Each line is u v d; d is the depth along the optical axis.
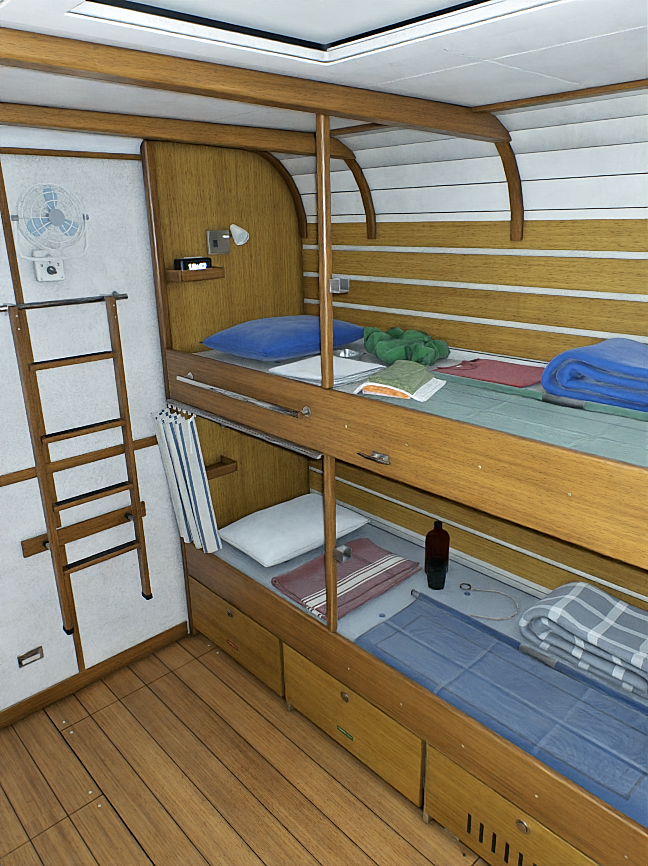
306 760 2.194
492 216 2.101
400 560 2.502
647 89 1.476
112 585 2.554
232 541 2.602
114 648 2.625
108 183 2.198
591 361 1.686
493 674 1.902
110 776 2.146
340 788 2.083
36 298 2.117
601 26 1.000
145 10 0.976
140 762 2.199
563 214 1.927
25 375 2.027
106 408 2.372
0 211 1.985
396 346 2.221
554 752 1.619
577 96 1.514
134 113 1.712
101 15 0.908
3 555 2.227
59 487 2.313
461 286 2.265
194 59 1.153
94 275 2.233
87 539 2.435
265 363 2.284
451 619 2.161
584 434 1.477
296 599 2.288
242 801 2.044
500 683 1.865
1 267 2.024
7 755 2.239
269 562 2.432
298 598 2.268
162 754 2.230
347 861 1.846
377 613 2.214
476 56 1.172
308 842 1.905
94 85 1.354
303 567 2.439
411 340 2.277
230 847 1.894
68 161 2.093
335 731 2.177
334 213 2.613
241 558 2.589
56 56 0.995
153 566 2.669
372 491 2.856
